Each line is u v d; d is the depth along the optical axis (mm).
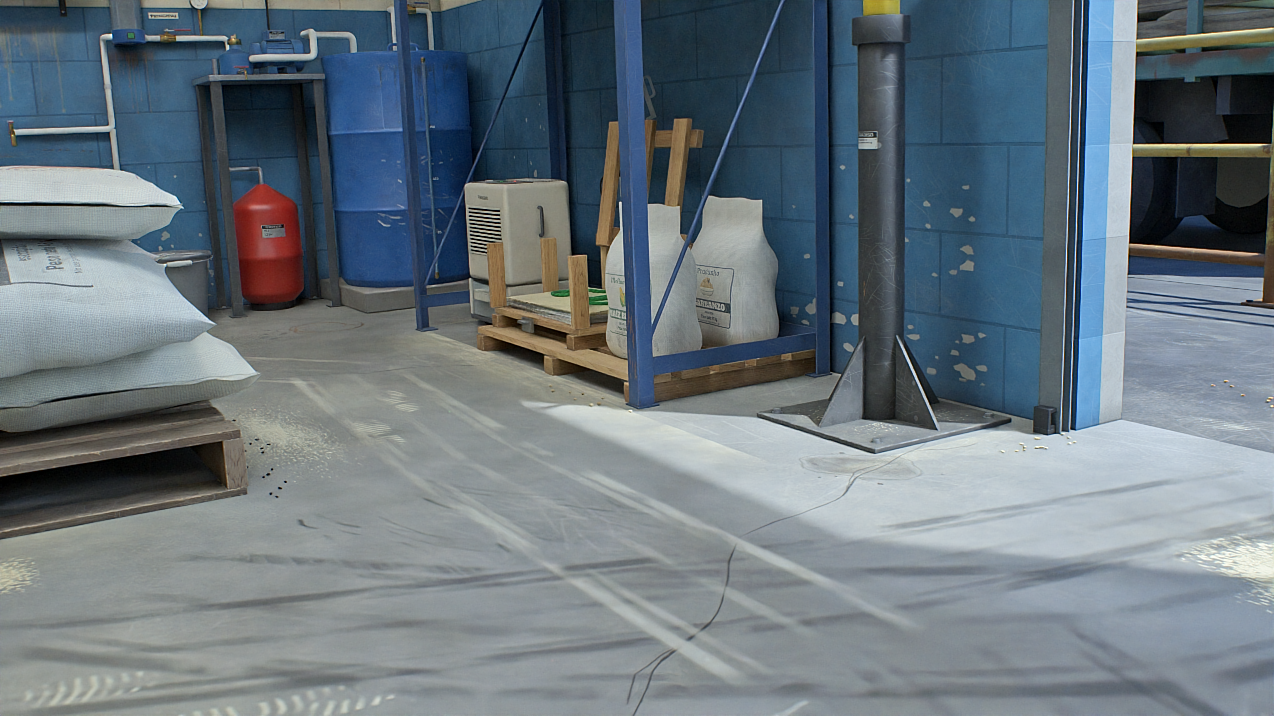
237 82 4529
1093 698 1329
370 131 4470
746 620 1579
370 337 3939
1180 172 5025
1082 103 2339
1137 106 5211
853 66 2901
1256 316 3725
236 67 4387
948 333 2741
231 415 2880
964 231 2657
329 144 4930
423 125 4503
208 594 1736
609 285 3030
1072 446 2344
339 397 3038
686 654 1484
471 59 4881
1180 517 1910
